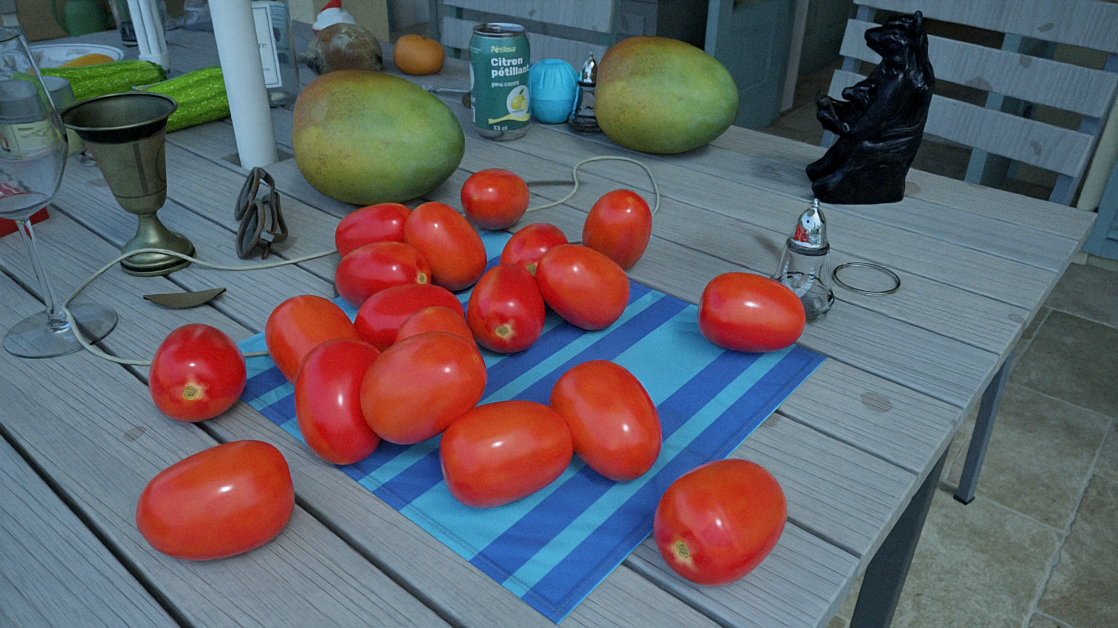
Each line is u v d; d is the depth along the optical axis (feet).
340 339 1.460
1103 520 4.722
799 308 1.707
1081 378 5.936
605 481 1.432
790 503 1.397
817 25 12.340
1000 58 3.829
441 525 1.339
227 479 1.209
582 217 2.396
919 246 2.253
